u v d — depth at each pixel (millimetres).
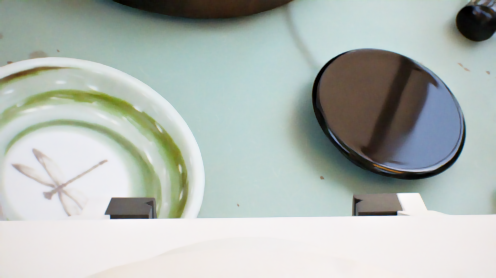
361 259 196
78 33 503
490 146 531
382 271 118
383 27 557
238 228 213
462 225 212
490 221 214
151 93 464
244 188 479
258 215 473
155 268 115
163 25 519
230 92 507
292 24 541
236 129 496
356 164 499
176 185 452
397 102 510
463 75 553
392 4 568
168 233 210
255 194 479
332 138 489
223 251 118
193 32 521
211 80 508
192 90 502
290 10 546
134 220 220
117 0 507
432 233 208
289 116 508
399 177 488
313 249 162
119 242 206
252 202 476
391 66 521
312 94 502
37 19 501
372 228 212
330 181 494
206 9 511
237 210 472
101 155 458
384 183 501
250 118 502
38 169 446
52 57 460
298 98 516
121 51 503
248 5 518
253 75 516
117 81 465
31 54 489
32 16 501
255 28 533
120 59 501
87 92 466
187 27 522
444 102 517
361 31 551
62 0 511
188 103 497
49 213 437
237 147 490
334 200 488
